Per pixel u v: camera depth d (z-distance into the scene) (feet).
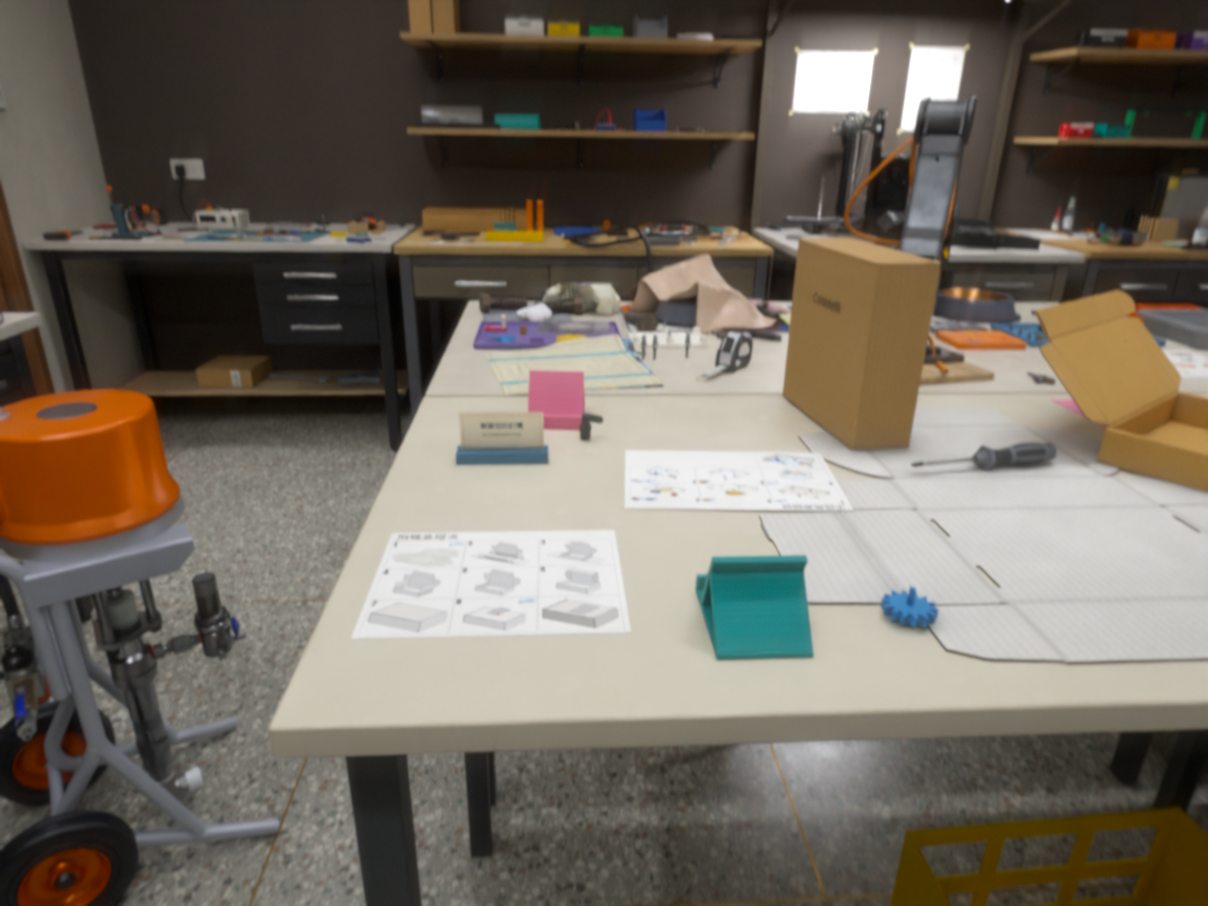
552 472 2.773
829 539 2.322
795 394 3.453
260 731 5.193
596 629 1.898
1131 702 1.686
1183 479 2.714
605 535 2.341
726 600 1.835
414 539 2.301
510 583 2.085
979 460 2.799
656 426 3.223
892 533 2.362
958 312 5.179
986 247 9.110
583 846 4.394
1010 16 10.032
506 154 10.290
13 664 3.622
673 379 3.842
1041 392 3.750
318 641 1.841
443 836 4.443
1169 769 4.495
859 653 1.828
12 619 3.924
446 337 11.150
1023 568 2.181
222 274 10.645
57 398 3.810
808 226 10.196
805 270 3.288
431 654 1.801
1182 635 1.896
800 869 4.277
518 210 9.934
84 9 9.405
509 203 10.522
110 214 10.233
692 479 2.719
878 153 9.184
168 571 3.714
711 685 1.714
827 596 2.034
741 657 1.796
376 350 11.160
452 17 8.979
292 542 7.564
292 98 9.895
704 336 4.410
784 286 11.164
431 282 8.765
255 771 4.870
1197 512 2.527
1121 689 1.722
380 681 1.711
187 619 6.359
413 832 1.963
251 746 5.066
